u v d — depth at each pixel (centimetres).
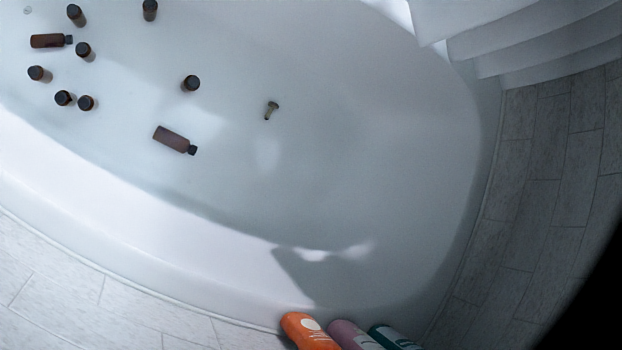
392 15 57.4
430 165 56.8
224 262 48.4
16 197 44.7
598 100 19.6
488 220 35.9
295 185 77.3
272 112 85.6
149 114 85.5
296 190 76.7
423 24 50.0
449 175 49.7
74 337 22.6
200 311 37.2
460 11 40.5
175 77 89.5
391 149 70.8
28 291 27.4
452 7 42.5
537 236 20.6
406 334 30.4
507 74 45.8
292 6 73.9
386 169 68.6
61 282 32.7
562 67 30.0
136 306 33.9
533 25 29.7
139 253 42.0
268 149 81.7
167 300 38.1
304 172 78.6
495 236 31.3
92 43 92.7
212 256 49.7
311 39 80.6
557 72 31.3
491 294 22.0
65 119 83.9
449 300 30.9
